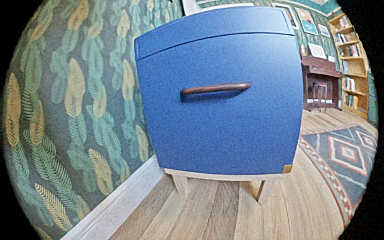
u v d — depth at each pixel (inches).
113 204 12.76
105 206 11.29
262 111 9.93
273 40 7.32
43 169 4.57
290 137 9.39
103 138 14.07
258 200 14.29
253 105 10.10
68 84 8.62
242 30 8.11
